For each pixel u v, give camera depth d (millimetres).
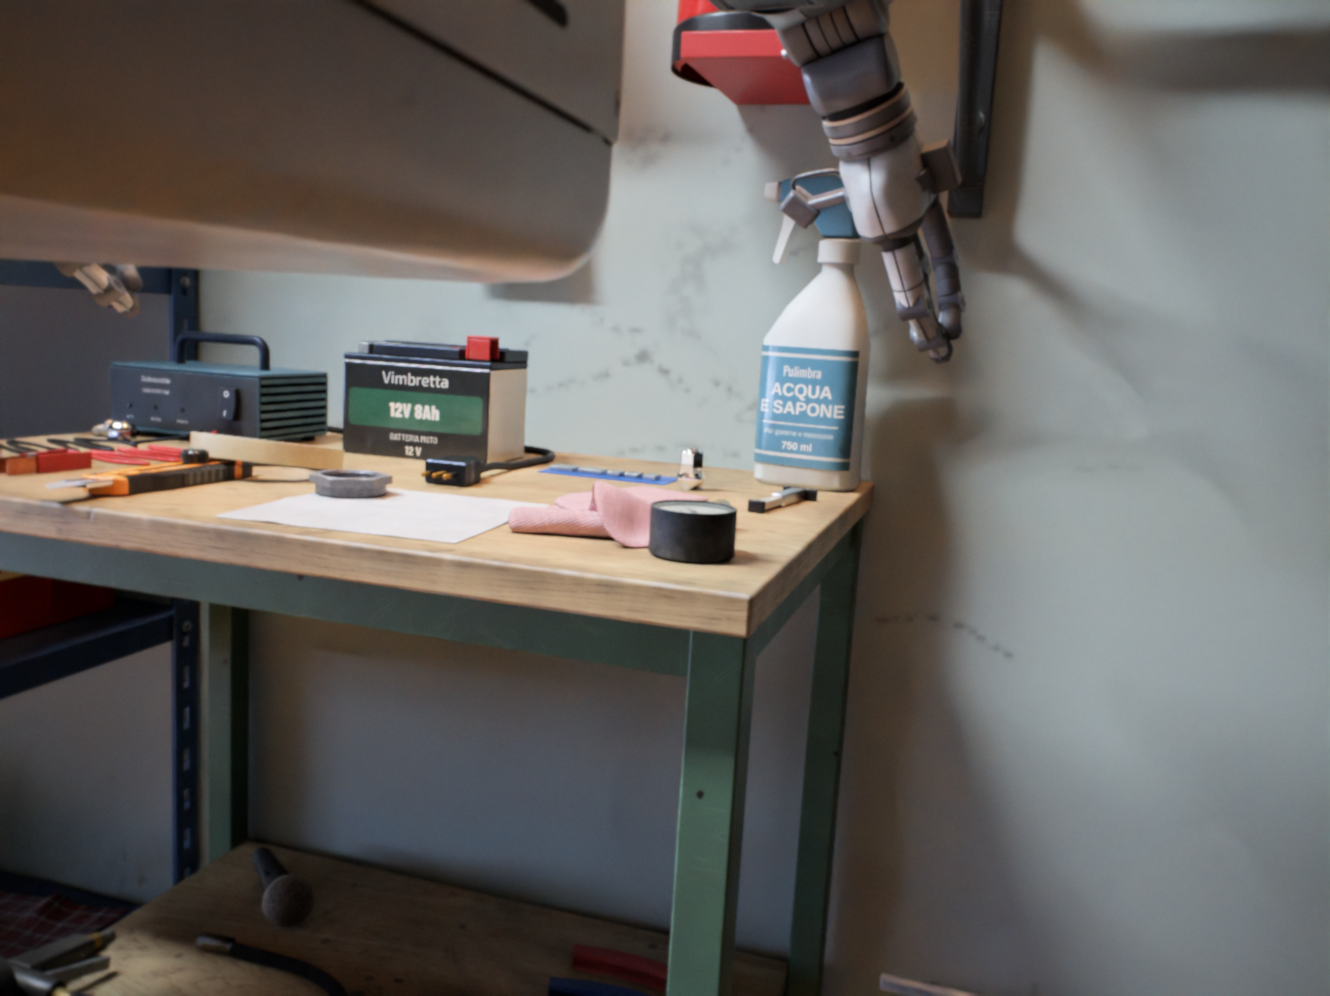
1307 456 948
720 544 640
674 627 587
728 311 1085
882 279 1037
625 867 1194
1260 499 963
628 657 623
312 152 124
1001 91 985
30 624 1181
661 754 1165
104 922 1354
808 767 1068
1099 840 1041
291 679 1296
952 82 997
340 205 136
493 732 1223
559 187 189
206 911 1157
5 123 89
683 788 616
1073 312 990
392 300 1194
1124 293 976
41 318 1341
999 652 1047
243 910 1163
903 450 1050
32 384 1358
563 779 1204
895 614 1072
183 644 1327
